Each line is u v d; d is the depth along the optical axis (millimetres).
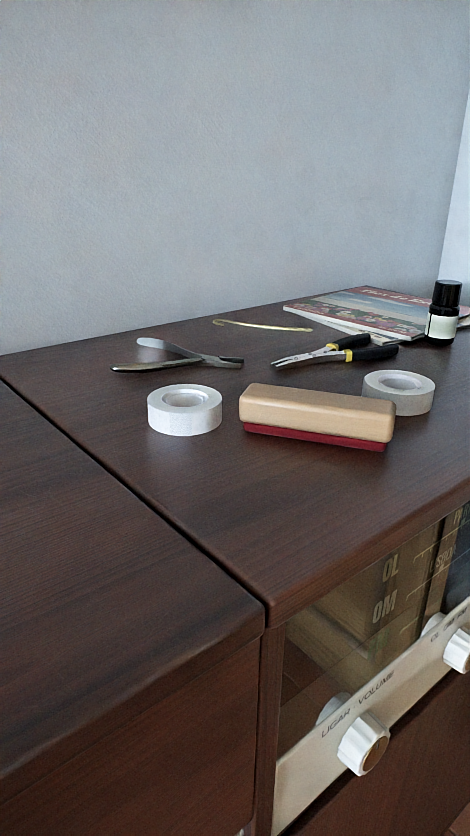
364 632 417
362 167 833
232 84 649
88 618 245
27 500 327
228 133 667
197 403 436
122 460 372
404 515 320
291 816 375
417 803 565
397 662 405
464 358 574
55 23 512
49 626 241
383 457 382
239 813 319
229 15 618
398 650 413
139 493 340
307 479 354
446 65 877
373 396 451
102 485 344
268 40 659
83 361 547
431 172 944
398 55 803
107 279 631
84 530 302
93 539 295
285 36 672
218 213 697
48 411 441
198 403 436
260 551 289
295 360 536
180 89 610
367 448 387
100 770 226
